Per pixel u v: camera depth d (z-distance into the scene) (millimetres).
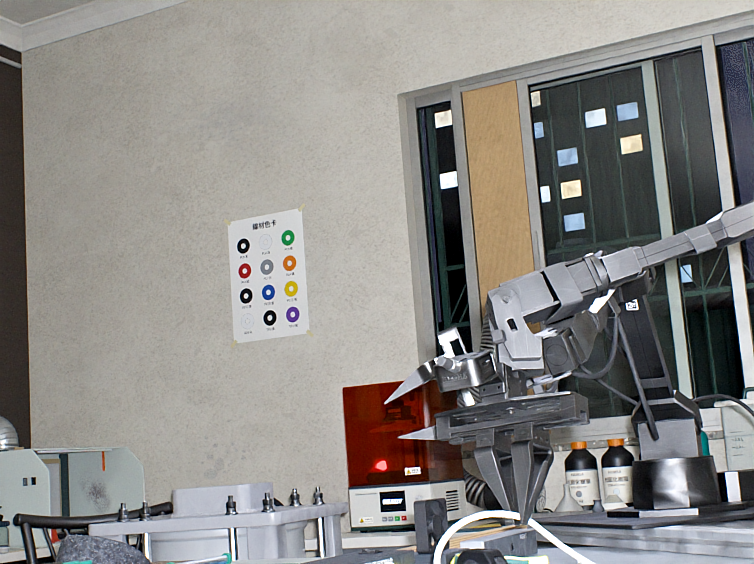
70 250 4233
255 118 3916
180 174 4037
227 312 3879
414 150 3687
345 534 3076
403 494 3032
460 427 1123
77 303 4189
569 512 2890
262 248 3841
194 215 3989
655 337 1701
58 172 4304
